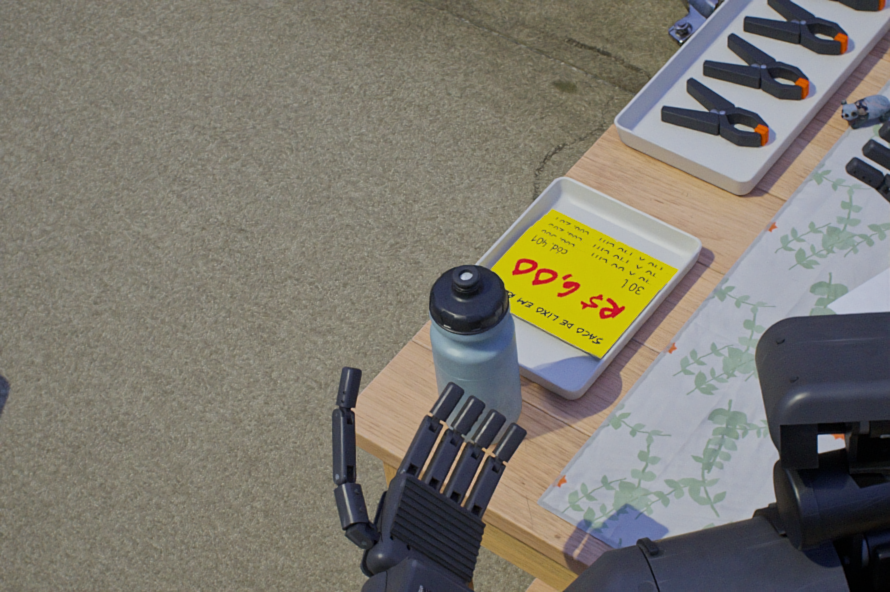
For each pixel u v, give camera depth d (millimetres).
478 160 2991
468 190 2951
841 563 999
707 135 1941
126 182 3027
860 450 945
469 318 1581
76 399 2750
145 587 2533
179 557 2560
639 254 1843
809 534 938
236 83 3154
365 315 2806
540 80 3096
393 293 2829
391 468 1808
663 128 1953
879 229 1843
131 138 3090
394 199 2952
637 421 1721
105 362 2790
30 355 2811
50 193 3025
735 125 1947
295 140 3055
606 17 3180
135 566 2556
